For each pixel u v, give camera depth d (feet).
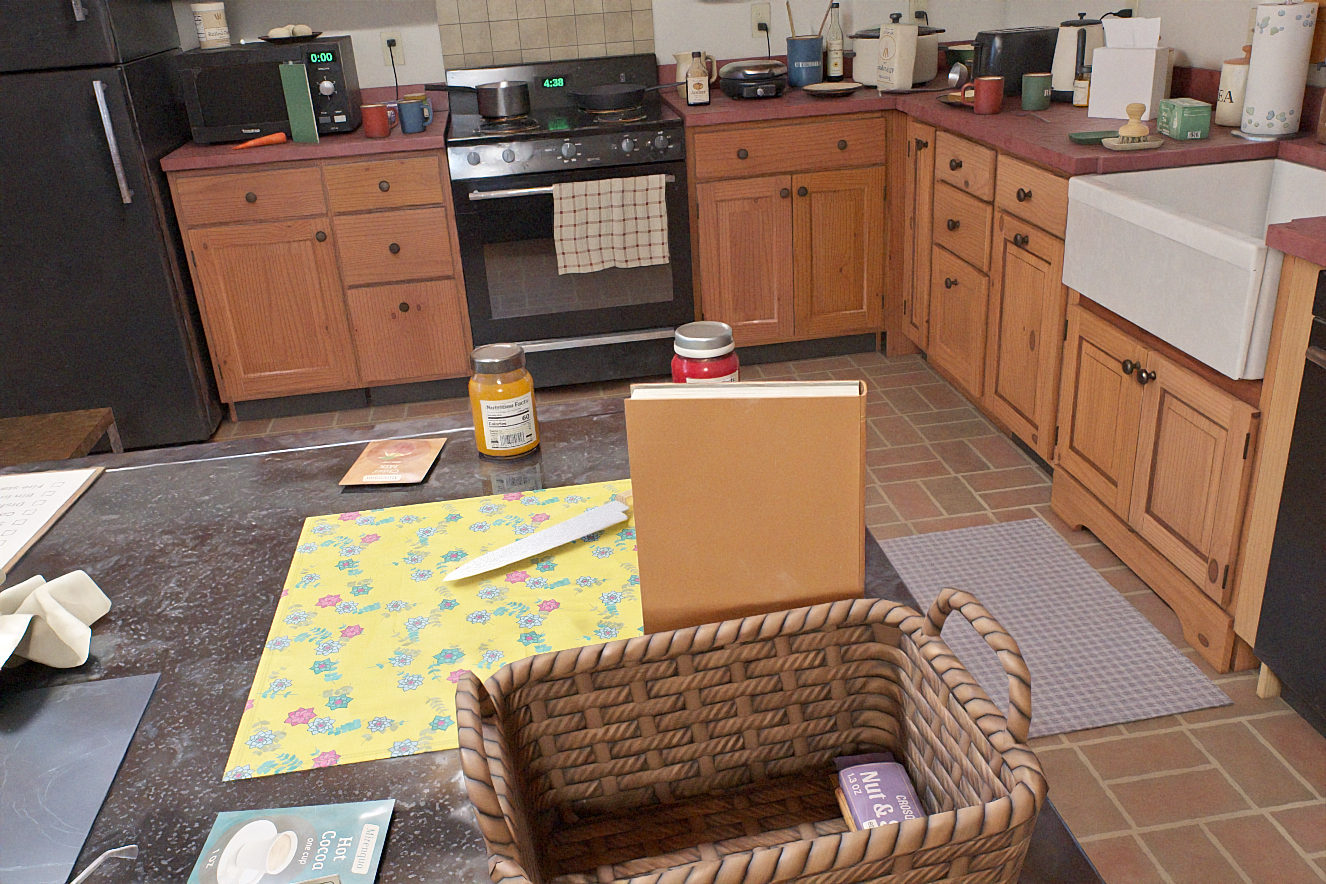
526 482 3.696
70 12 10.181
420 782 2.377
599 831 2.175
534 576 3.129
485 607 2.996
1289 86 8.387
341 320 12.154
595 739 2.161
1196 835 6.155
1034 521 9.443
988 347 10.514
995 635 1.863
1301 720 6.966
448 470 3.821
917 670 2.128
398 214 11.801
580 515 3.378
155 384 11.628
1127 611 8.139
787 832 2.141
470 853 2.179
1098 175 8.355
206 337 12.076
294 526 3.508
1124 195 7.712
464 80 13.088
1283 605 6.629
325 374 12.364
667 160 12.024
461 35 13.066
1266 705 7.118
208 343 12.105
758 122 12.036
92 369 11.473
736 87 12.542
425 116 12.348
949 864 1.689
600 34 13.285
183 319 11.616
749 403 2.270
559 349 12.537
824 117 12.119
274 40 11.768
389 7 12.864
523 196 11.802
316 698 2.669
